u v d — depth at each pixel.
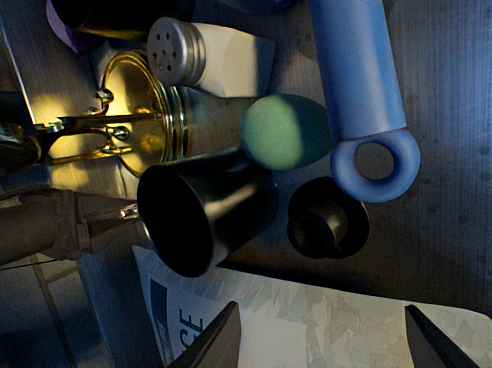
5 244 0.243
